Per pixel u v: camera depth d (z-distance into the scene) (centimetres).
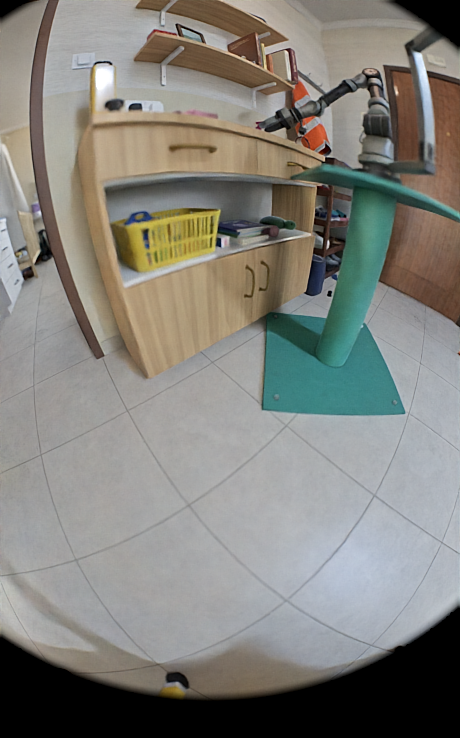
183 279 64.0
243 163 55.0
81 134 43.6
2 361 89.2
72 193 54.2
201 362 89.1
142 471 52.2
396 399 61.5
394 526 26.3
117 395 75.5
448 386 59.1
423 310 114.5
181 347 77.4
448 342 82.9
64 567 21.9
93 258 71.5
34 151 36.4
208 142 44.9
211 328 83.1
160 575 26.7
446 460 34.2
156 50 28.4
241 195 97.4
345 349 73.5
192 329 76.7
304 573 24.4
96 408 70.2
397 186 25.3
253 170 58.6
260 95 68.5
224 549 33.6
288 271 100.3
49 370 85.4
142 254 55.8
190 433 63.2
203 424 65.8
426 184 77.9
